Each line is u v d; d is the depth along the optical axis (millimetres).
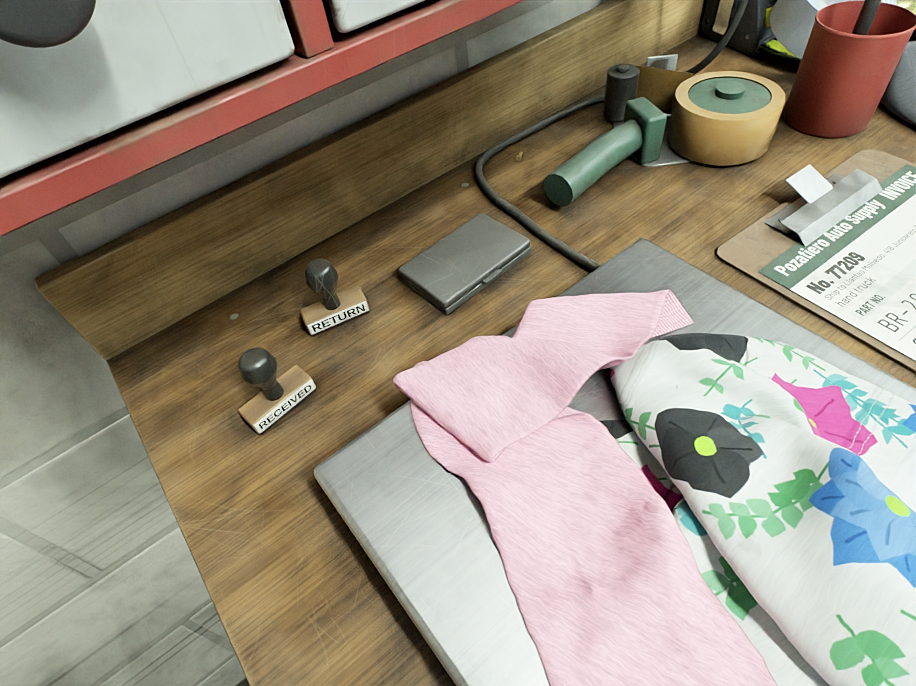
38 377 478
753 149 535
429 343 450
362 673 302
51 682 706
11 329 443
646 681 239
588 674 242
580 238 509
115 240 443
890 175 508
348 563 342
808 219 470
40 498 545
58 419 511
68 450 536
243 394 440
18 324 444
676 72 585
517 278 486
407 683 296
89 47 156
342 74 207
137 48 163
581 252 497
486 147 620
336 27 200
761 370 327
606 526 282
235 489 385
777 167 541
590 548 277
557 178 507
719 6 688
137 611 733
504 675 250
